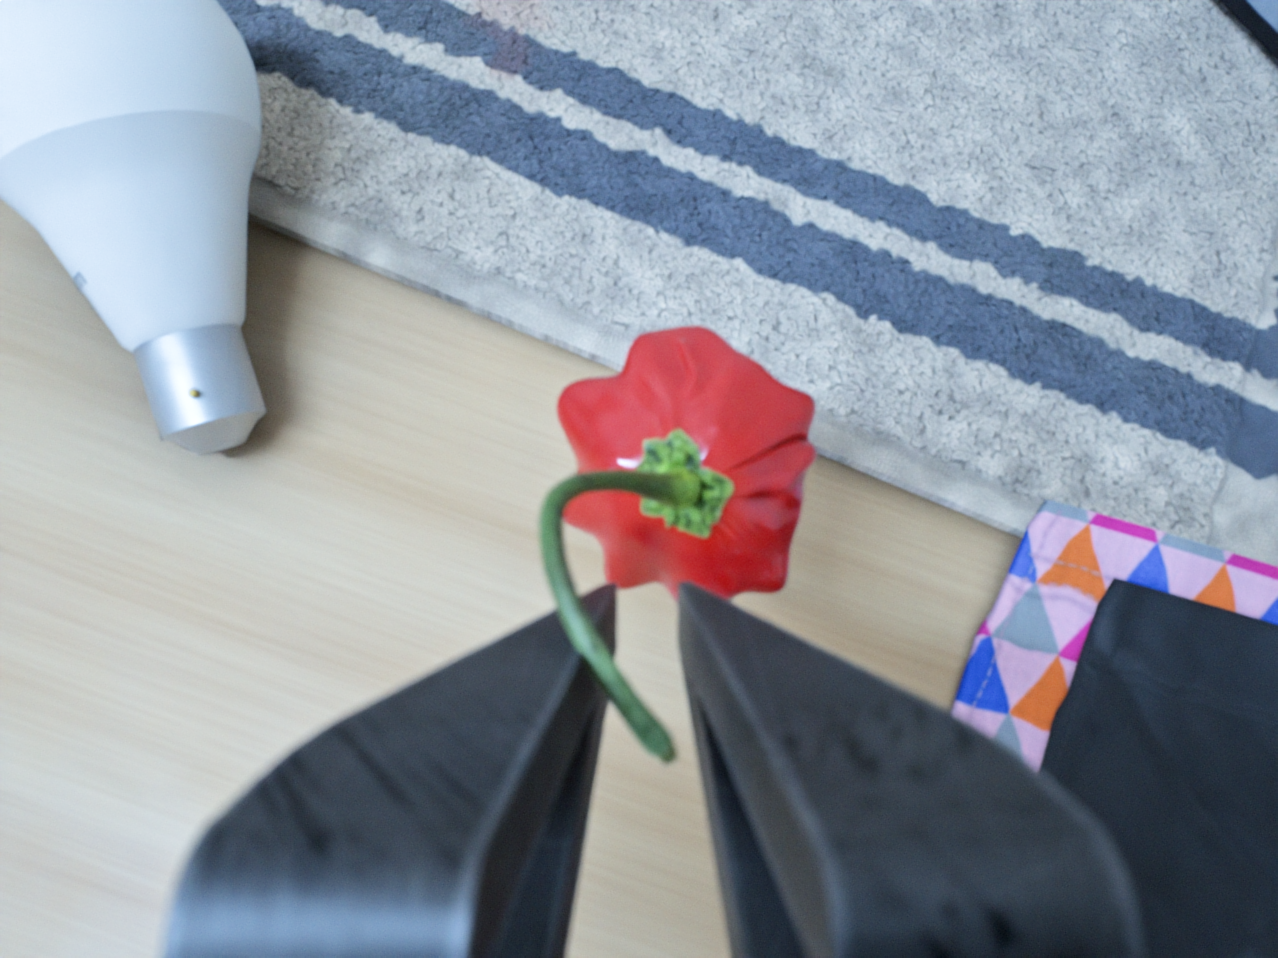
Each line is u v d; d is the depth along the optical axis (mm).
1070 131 283
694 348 180
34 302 247
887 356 258
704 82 277
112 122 204
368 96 267
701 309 257
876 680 102
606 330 253
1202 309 269
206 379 221
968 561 248
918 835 72
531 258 257
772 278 261
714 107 275
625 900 219
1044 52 290
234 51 223
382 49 272
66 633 225
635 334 254
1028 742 232
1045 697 235
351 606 232
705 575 179
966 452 252
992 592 246
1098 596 241
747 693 100
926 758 84
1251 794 230
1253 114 290
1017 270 268
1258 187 282
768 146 273
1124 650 237
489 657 110
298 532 236
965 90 284
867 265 265
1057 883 69
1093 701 234
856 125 277
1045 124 283
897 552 247
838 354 257
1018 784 79
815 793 79
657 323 255
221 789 219
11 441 237
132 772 218
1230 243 276
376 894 69
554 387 252
